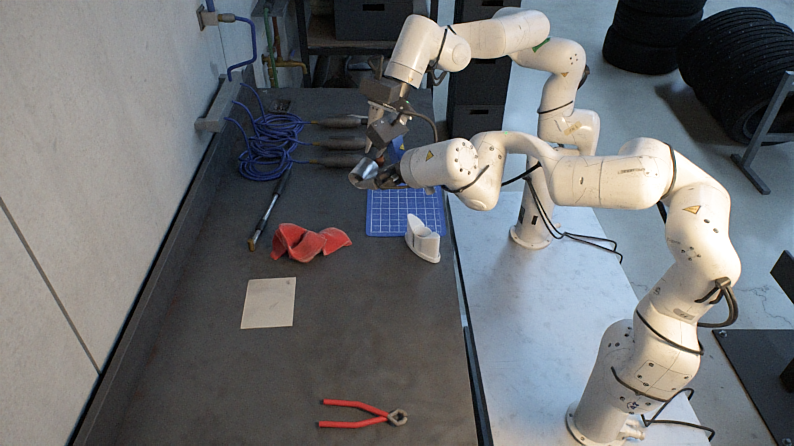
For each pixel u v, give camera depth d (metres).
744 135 3.411
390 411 1.082
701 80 3.653
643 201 0.822
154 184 1.291
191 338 1.214
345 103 2.048
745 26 3.461
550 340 1.374
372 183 1.041
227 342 1.206
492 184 0.954
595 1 5.607
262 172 1.688
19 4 0.820
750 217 2.965
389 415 1.059
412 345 1.204
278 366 1.160
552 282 1.527
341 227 1.505
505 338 1.378
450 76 3.498
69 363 0.948
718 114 3.577
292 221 1.523
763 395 2.119
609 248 1.636
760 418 2.058
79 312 0.978
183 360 1.169
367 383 1.130
